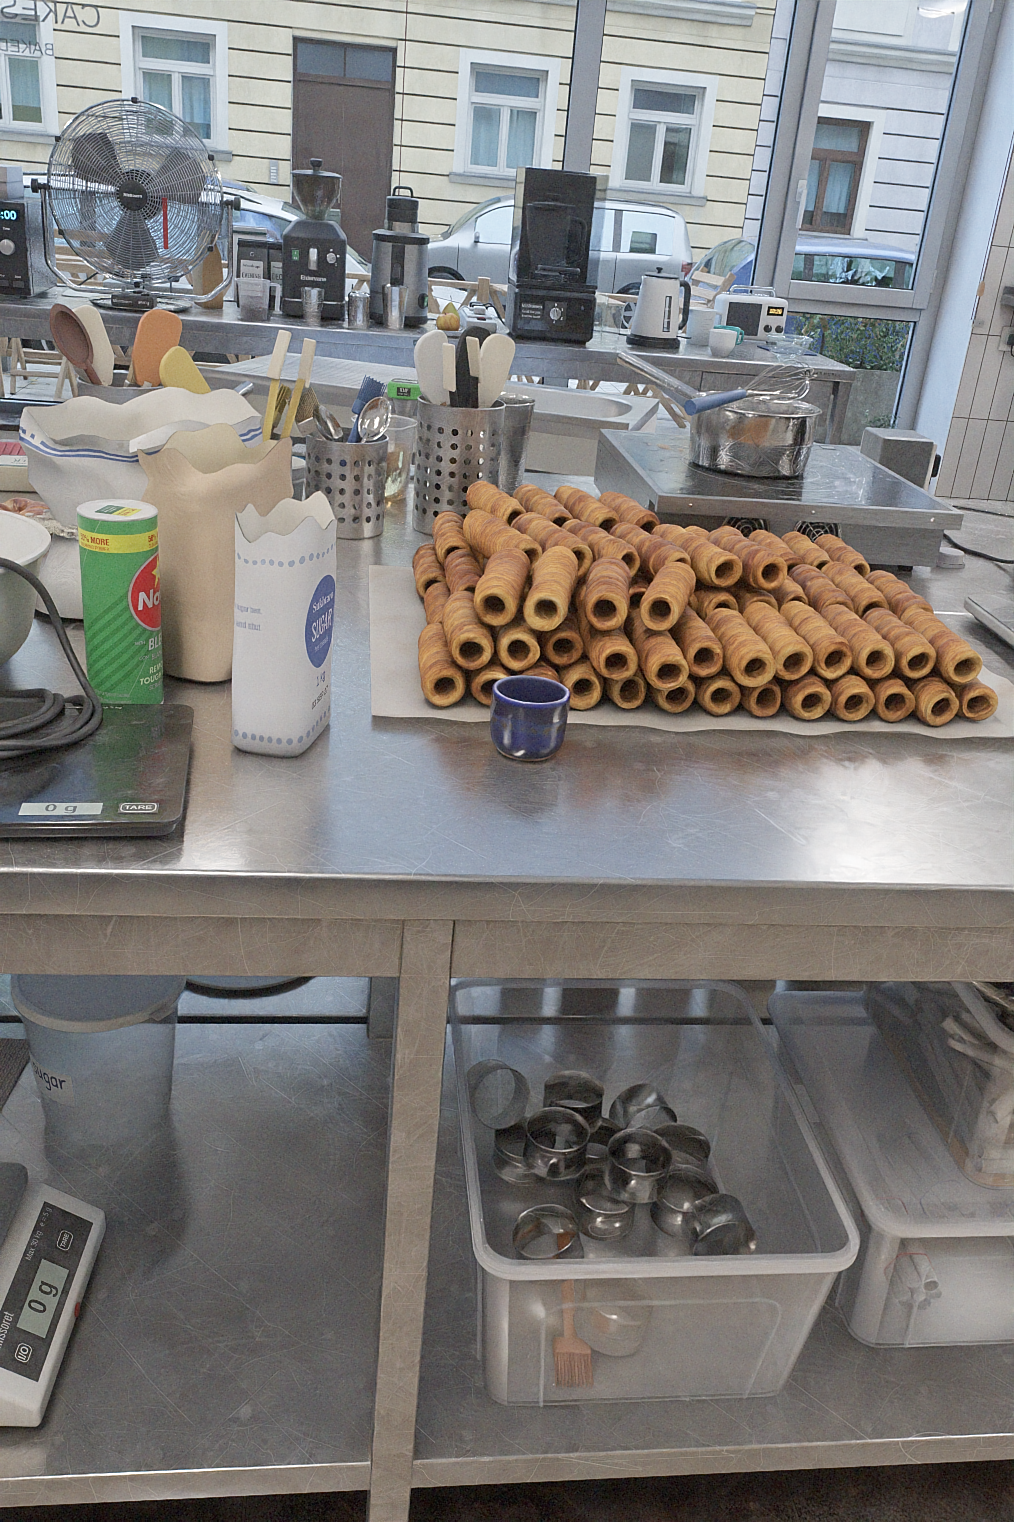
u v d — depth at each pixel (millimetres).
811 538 1759
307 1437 1213
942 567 1852
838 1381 1324
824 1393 1309
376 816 992
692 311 4262
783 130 4572
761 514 1690
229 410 1480
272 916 916
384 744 1116
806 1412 1286
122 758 998
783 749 1184
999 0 4468
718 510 1681
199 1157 1537
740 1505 1402
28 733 1025
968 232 4688
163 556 1159
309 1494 1370
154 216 3739
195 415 1488
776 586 1344
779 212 4690
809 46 4464
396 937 943
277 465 1194
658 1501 1398
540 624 1176
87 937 914
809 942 987
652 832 1008
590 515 1454
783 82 4523
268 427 1607
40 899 888
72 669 1210
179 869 894
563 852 965
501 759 1109
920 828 1057
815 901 962
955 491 4904
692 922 959
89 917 907
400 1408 1162
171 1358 1279
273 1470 1183
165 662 1204
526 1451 1220
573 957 969
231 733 1075
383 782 1047
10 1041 1695
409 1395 1155
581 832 997
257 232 4202
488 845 965
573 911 942
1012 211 4478
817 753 1182
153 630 1111
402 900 921
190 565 1152
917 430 5059
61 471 1276
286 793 1014
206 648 1187
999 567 1881
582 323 3974
